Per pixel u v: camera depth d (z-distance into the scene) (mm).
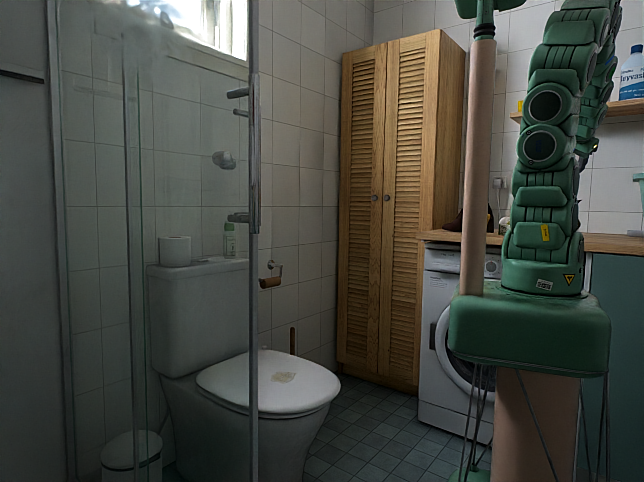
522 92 2054
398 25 2435
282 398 1174
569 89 825
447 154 2098
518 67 2058
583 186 1923
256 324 668
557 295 884
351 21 2347
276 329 2020
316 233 2224
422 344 1856
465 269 907
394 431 1831
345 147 2281
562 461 869
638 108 1671
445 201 2122
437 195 2030
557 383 850
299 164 2071
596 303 860
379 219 2179
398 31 2438
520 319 823
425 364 1854
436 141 1976
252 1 615
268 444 1181
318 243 2244
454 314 883
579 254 881
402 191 2102
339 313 2381
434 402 1839
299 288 2140
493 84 866
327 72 2202
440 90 1967
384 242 2170
